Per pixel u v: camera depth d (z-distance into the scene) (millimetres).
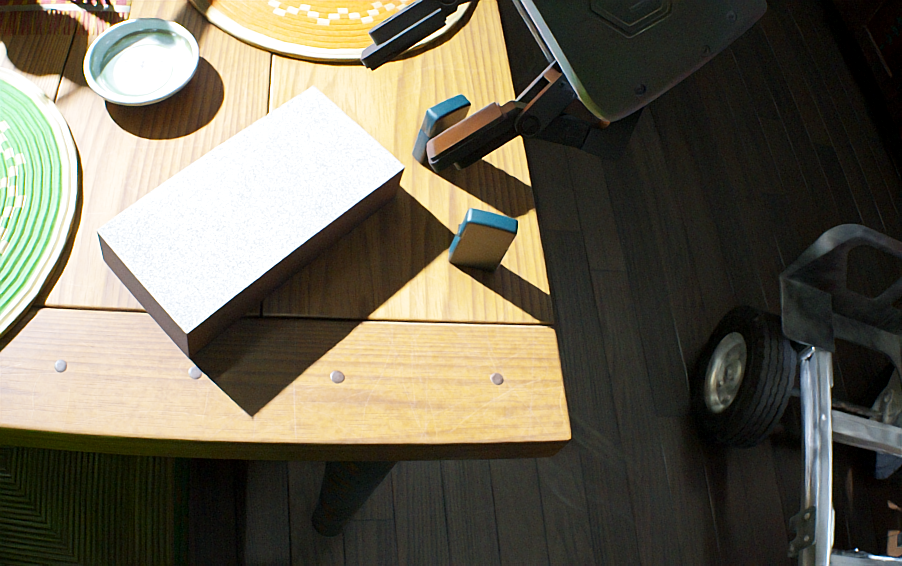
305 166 559
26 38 599
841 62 2233
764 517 1406
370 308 563
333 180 559
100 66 589
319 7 688
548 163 1684
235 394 507
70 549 678
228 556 1142
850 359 1651
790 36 2210
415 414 533
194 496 1173
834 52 2249
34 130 553
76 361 486
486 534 1267
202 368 509
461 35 721
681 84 1934
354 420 520
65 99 580
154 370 499
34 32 604
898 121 1982
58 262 513
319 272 566
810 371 1282
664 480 1394
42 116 560
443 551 1235
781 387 1269
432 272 590
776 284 1694
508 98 696
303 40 662
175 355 508
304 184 551
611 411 1436
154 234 503
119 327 506
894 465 1375
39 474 707
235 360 518
